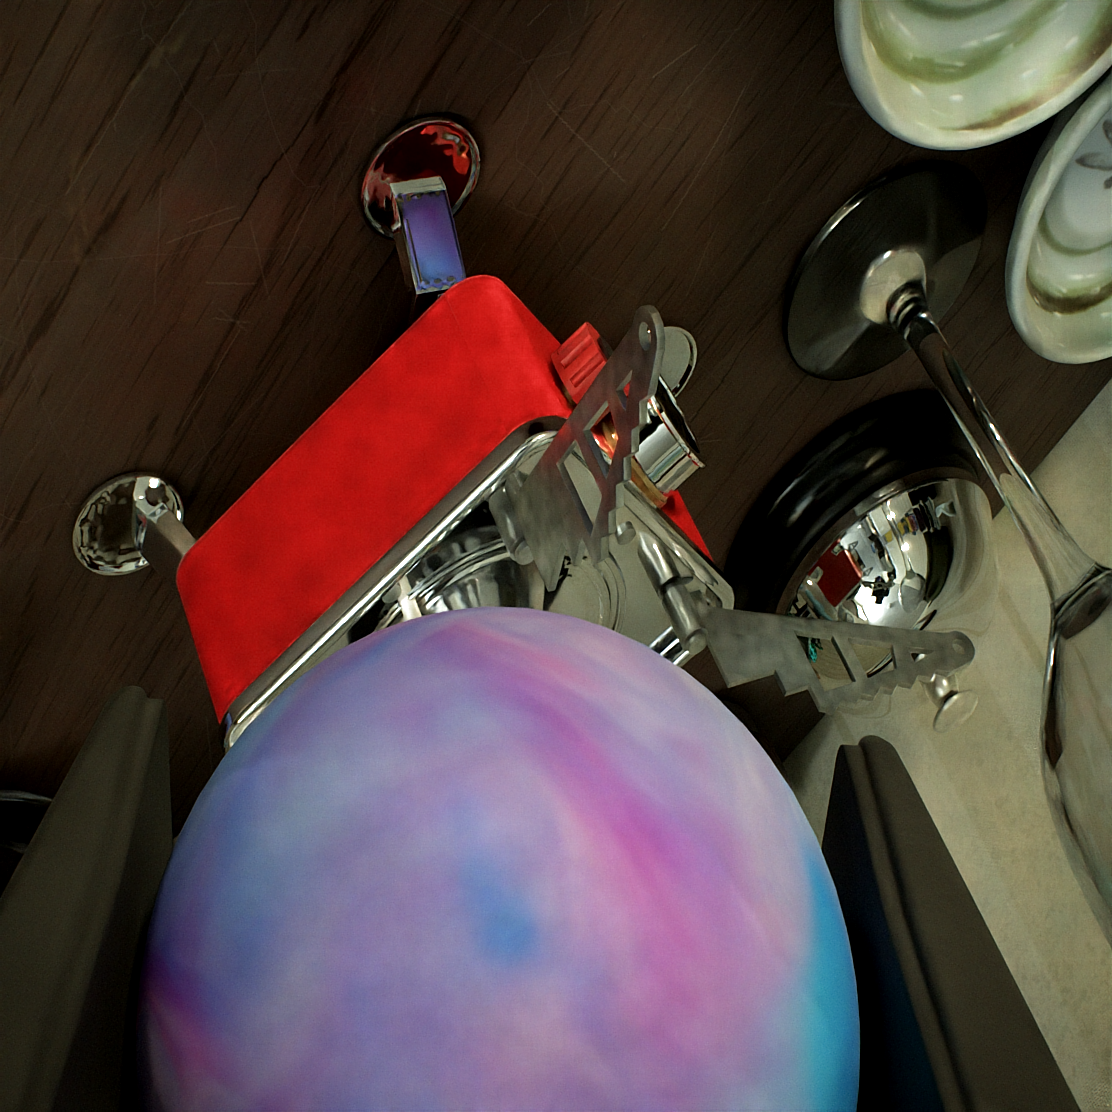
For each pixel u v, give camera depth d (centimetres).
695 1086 6.9
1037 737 51.4
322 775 7.4
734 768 7.7
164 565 36.1
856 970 8.7
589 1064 6.8
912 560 45.0
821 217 40.0
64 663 38.4
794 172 38.6
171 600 38.7
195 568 34.5
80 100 29.1
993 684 52.7
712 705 8.1
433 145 33.3
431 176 33.8
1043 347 43.2
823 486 45.7
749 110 36.6
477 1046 6.7
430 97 32.6
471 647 7.8
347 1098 6.8
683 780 7.4
